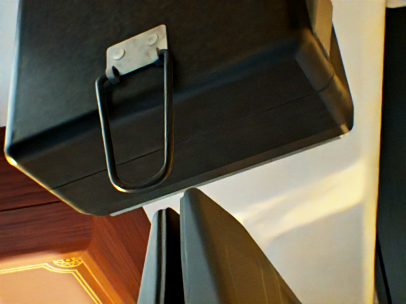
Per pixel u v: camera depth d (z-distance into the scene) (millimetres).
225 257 101
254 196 421
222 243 104
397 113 1275
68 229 309
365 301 564
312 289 534
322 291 539
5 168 334
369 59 333
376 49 329
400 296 1625
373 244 492
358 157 396
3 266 312
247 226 449
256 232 456
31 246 308
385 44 1279
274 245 473
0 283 333
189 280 98
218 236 104
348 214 447
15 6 288
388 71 1295
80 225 309
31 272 326
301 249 480
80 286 342
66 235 308
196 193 111
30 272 326
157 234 111
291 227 455
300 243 473
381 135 1506
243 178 404
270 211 436
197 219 105
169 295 102
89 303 358
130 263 365
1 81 324
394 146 1365
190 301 95
